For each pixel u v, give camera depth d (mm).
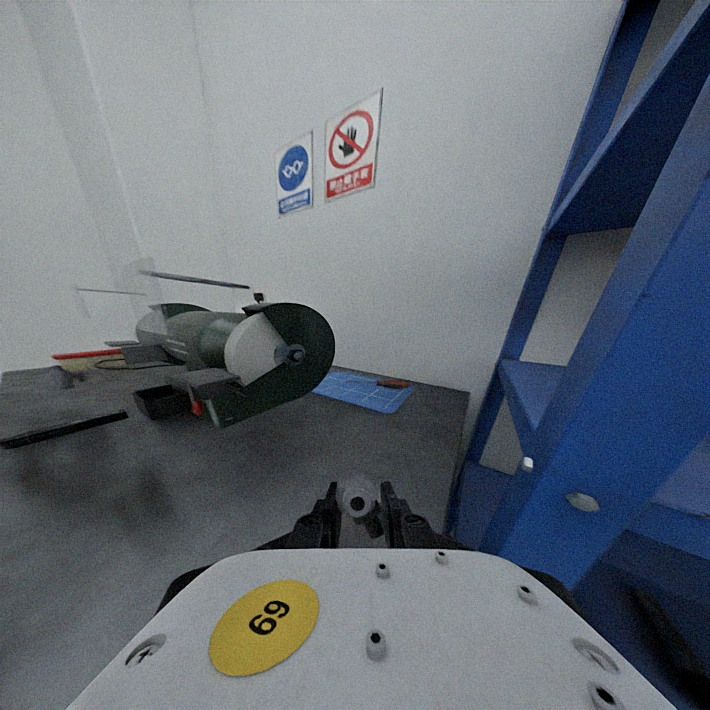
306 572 54
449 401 421
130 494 183
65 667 94
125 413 304
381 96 423
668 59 113
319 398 410
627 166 185
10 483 189
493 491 432
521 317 393
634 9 250
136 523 159
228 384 234
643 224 85
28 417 300
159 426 291
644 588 281
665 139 157
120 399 371
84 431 272
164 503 176
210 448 248
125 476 202
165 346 331
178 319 321
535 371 324
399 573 53
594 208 253
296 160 566
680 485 99
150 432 276
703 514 84
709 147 64
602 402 88
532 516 116
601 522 100
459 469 543
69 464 215
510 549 129
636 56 260
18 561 132
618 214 264
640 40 256
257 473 213
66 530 152
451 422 335
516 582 51
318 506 112
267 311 214
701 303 69
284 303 229
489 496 419
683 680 202
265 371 241
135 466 216
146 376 502
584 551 107
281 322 232
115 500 177
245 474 211
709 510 86
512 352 415
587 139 297
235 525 160
